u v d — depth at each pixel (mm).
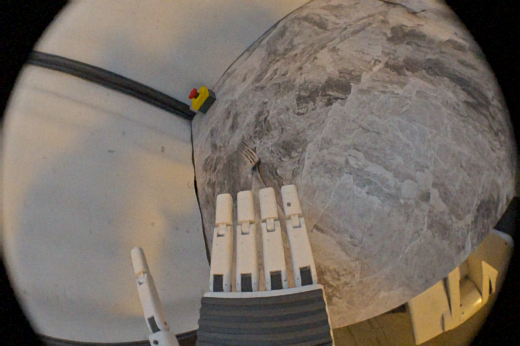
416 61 96
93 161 210
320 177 194
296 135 230
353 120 172
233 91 395
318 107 211
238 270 99
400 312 431
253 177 273
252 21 337
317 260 173
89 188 178
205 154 410
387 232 126
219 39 371
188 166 431
